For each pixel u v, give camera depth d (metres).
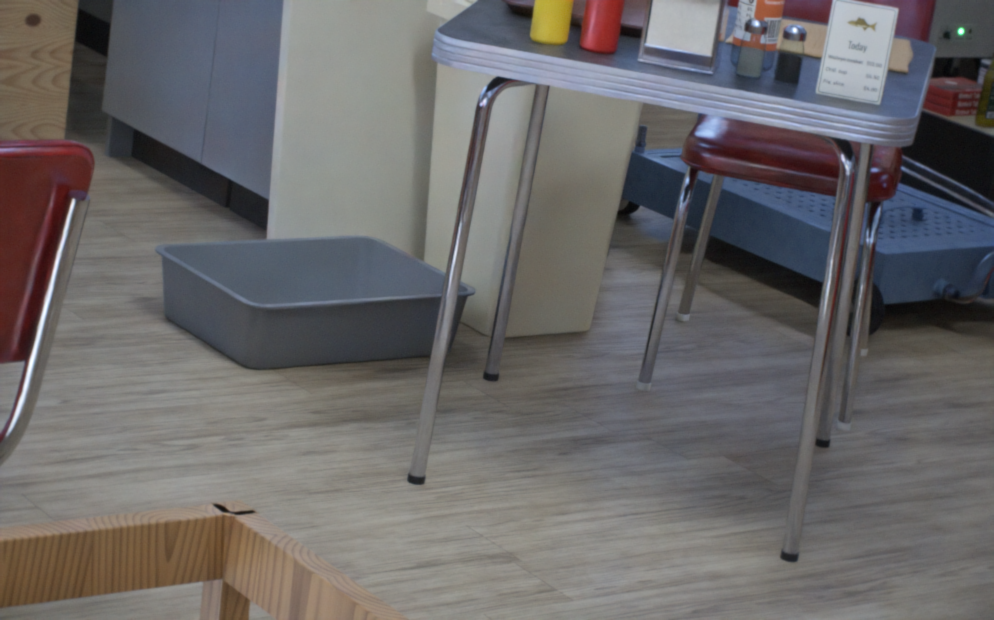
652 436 4.968
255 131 5.792
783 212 5.964
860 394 5.397
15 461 4.397
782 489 4.792
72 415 4.640
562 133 5.314
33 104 6.313
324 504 4.408
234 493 4.398
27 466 4.383
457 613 4.058
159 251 5.186
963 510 4.822
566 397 5.115
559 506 4.553
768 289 6.051
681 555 4.417
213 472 4.476
